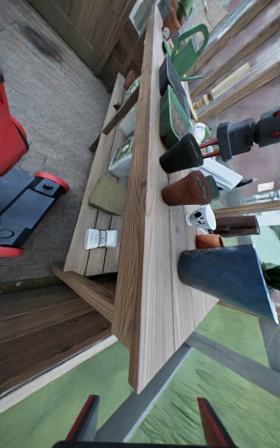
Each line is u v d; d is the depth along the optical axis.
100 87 1.457
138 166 0.360
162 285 0.240
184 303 0.282
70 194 0.916
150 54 0.604
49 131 0.910
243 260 0.209
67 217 0.864
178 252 0.317
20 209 0.555
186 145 0.283
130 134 1.238
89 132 1.184
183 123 0.528
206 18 1.502
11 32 0.877
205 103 0.833
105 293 0.336
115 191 0.830
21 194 0.572
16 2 0.955
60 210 0.841
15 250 0.525
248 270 0.194
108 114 1.060
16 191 0.576
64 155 0.953
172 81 0.579
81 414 0.082
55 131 0.943
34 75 0.926
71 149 1.005
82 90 1.240
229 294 0.208
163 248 0.272
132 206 0.316
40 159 0.825
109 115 1.066
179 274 0.288
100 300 0.312
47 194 0.630
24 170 0.749
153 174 0.316
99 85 1.452
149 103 0.422
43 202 0.625
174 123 0.422
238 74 0.696
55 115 0.973
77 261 0.618
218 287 0.221
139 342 0.176
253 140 0.285
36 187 0.601
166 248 0.280
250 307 0.190
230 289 0.205
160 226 0.283
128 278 0.246
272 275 0.214
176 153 0.309
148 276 0.218
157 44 0.696
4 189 0.548
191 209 0.467
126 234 0.297
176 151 0.308
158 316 0.213
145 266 0.218
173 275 0.276
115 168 0.836
